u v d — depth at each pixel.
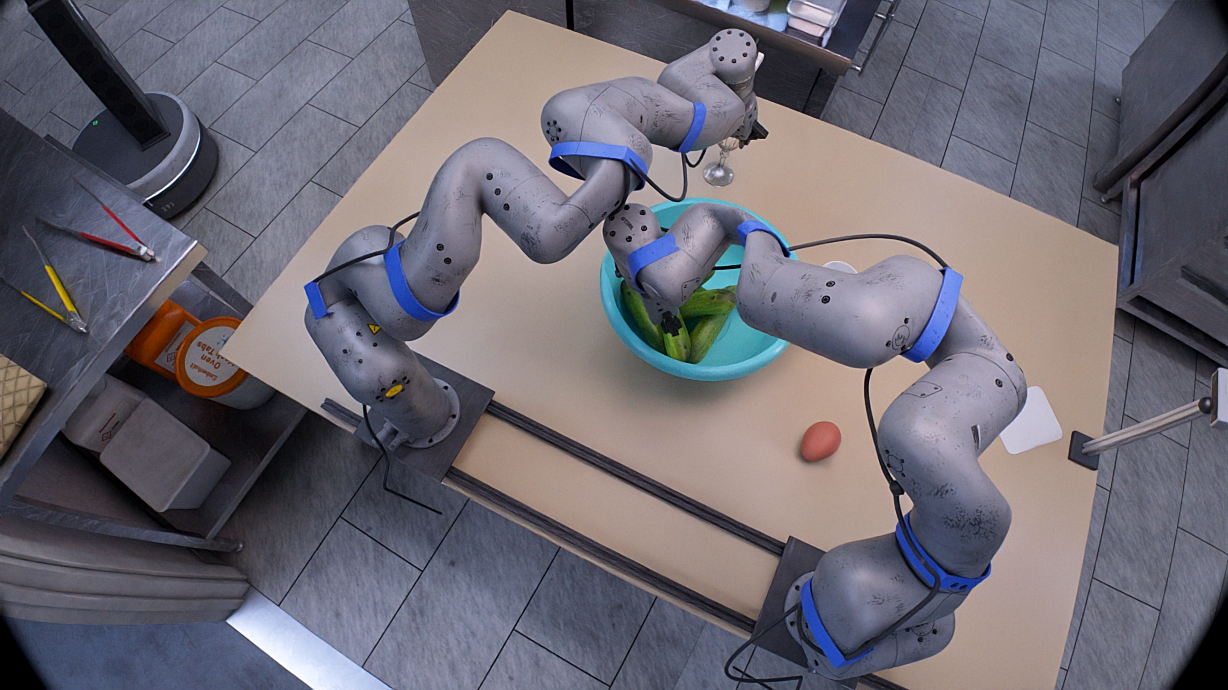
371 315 0.715
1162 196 1.865
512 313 1.130
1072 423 1.052
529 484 0.991
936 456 0.451
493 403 1.031
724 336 1.116
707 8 1.393
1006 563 0.942
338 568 1.603
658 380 1.077
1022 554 0.948
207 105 2.355
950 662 0.875
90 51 1.589
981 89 2.489
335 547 1.628
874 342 0.502
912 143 2.330
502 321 1.122
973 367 0.511
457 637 1.537
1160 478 1.742
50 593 0.894
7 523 0.911
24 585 0.838
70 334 0.936
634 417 1.046
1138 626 1.538
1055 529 0.966
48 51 2.546
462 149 0.670
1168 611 1.550
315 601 1.562
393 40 2.526
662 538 0.958
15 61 2.530
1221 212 1.496
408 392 0.803
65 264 0.997
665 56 1.590
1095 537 1.664
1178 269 1.641
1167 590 1.580
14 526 0.925
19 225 1.034
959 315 0.537
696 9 1.410
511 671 1.504
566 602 1.584
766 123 1.355
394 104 2.358
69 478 1.369
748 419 1.048
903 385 1.082
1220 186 1.538
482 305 1.136
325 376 1.066
